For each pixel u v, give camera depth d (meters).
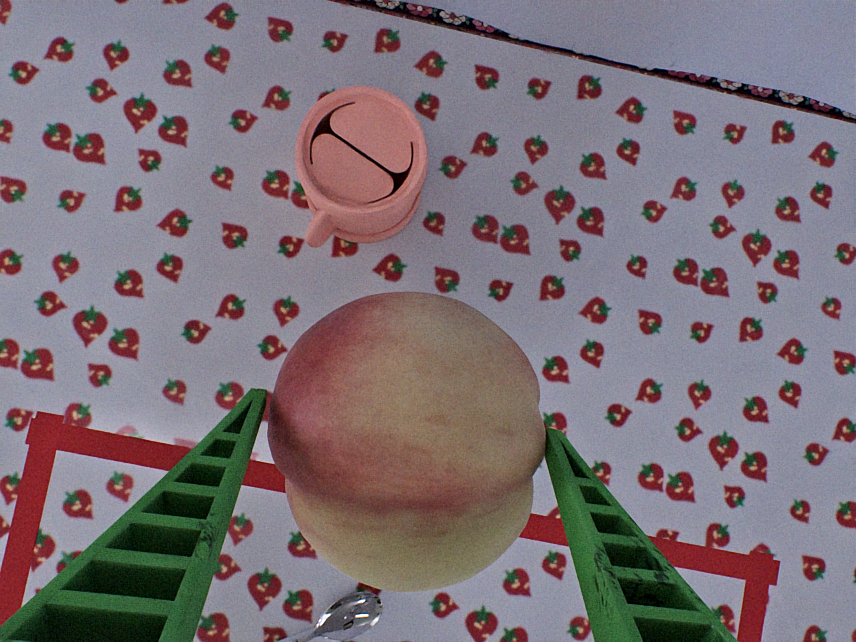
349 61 0.522
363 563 0.163
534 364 0.520
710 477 0.526
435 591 0.504
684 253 0.535
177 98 0.510
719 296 0.535
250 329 0.504
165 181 0.505
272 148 0.513
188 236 0.504
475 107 0.528
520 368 0.171
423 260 0.518
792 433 0.534
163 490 0.127
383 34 0.525
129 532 0.118
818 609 0.527
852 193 0.550
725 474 0.527
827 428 0.536
